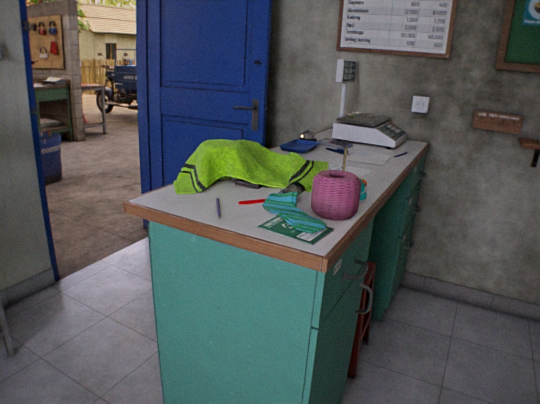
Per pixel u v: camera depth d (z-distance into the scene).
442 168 2.175
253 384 1.079
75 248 2.704
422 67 2.079
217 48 2.336
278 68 2.475
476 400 1.583
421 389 1.646
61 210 3.335
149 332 1.930
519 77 1.869
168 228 1.063
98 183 4.077
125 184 4.089
